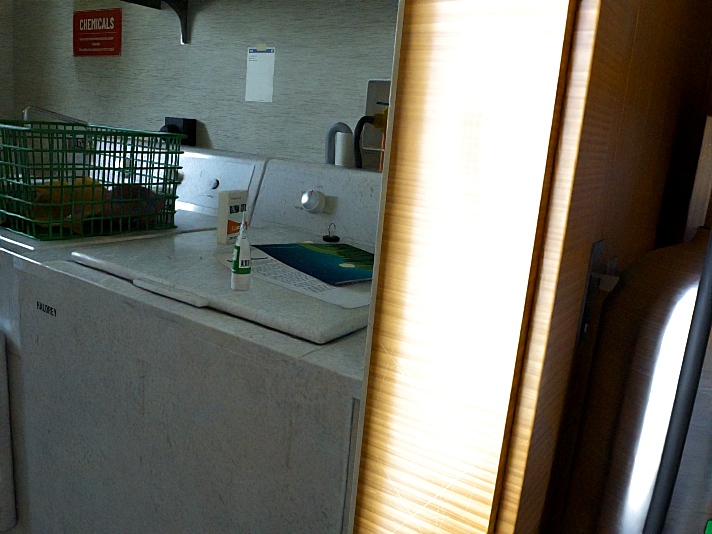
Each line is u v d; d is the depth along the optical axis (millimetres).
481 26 412
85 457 938
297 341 701
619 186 622
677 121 903
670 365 481
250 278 895
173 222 1329
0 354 1114
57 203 1084
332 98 1593
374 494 520
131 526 891
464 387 457
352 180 1300
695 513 487
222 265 958
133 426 850
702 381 468
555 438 525
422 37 437
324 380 639
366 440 516
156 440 823
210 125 1860
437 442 477
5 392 1136
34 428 1022
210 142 1870
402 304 478
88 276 887
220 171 1535
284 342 694
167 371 788
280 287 861
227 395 728
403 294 476
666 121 810
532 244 413
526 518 494
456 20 421
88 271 914
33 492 1060
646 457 501
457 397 461
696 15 874
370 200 1267
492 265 431
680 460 468
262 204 1419
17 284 1076
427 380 474
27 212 1086
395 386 492
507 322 430
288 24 1641
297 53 1637
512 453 459
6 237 1089
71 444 957
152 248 1032
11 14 2418
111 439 887
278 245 1125
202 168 1570
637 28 556
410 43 443
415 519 499
